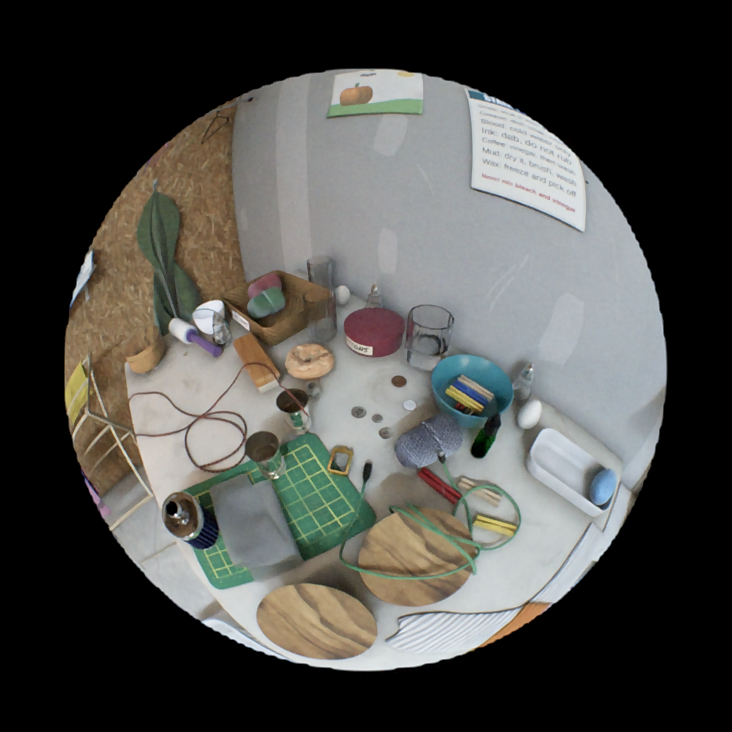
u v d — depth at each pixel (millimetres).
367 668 140
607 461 362
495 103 198
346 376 547
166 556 849
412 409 486
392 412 485
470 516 338
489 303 500
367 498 372
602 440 399
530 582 237
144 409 470
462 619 214
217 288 1245
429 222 500
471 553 246
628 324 279
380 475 399
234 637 524
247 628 192
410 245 565
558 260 349
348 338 593
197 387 523
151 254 833
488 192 375
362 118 425
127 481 1129
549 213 307
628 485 328
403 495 374
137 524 927
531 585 232
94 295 673
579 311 360
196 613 581
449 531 270
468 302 536
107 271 693
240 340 571
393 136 419
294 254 897
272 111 552
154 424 444
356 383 534
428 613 233
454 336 606
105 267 669
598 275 298
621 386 331
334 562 300
